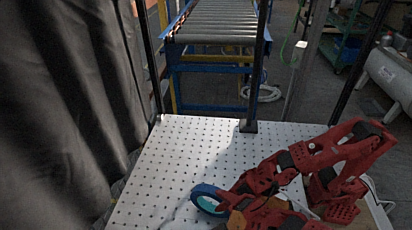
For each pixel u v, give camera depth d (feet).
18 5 0.874
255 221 0.999
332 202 1.436
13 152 0.916
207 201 1.587
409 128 5.773
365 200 1.601
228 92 7.270
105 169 1.650
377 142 1.039
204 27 3.910
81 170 1.295
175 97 4.892
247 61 4.744
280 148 2.087
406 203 4.049
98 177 1.515
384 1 1.494
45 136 1.024
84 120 1.342
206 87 7.533
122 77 1.659
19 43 0.889
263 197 1.222
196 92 7.284
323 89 7.403
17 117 0.891
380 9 1.533
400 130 5.714
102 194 1.536
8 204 0.829
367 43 1.693
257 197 1.268
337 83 7.729
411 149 5.160
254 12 4.733
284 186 1.171
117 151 1.700
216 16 4.544
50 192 1.135
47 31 0.996
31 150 0.988
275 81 7.843
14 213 0.851
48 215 1.067
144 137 2.173
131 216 1.563
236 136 2.228
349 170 1.167
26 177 0.980
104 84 1.538
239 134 2.247
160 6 3.992
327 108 6.533
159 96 2.286
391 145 1.043
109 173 1.699
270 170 1.232
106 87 1.563
